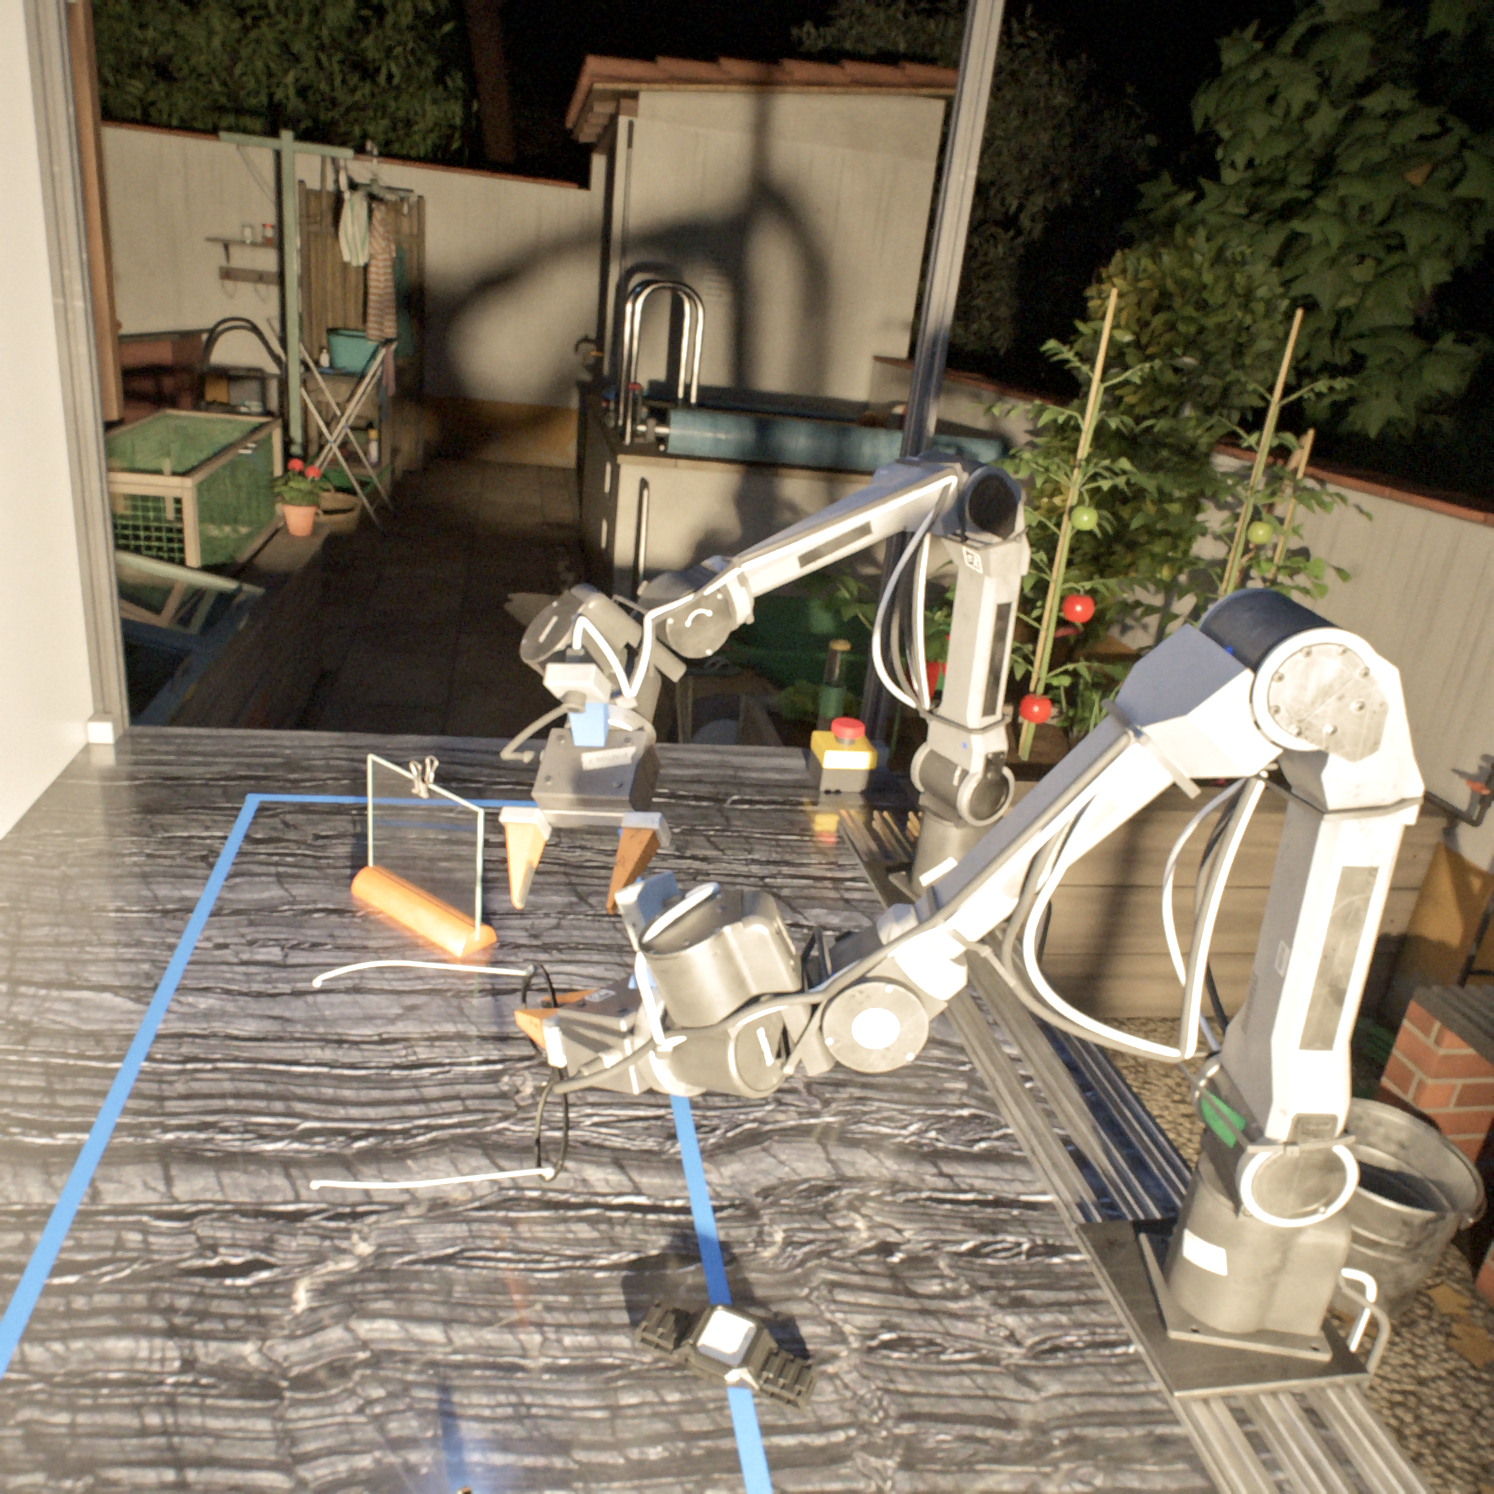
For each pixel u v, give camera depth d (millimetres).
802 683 2925
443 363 8800
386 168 8253
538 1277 706
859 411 7109
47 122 1143
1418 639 2759
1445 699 2674
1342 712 537
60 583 1247
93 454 1259
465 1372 640
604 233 8668
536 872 1177
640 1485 591
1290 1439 635
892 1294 724
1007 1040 993
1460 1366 1850
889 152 6591
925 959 603
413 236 7721
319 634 4131
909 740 2871
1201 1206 682
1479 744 2577
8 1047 846
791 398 7005
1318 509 3115
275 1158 773
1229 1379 660
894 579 967
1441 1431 1732
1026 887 587
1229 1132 661
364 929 1044
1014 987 645
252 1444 589
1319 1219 646
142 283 8243
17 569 1136
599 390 9079
